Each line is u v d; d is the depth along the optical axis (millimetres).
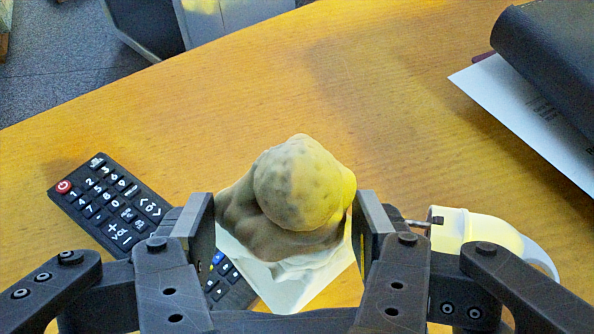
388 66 384
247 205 152
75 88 1471
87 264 109
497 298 104
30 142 343
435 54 391
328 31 414
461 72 338
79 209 283
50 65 1543
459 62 384
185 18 1153
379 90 367
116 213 282
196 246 129
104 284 110
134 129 348
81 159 332
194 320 81
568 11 306
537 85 302
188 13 1147
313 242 138
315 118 350
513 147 328
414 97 361
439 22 418
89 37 1629
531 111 313
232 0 1226
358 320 81
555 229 287
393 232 126
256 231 144
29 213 305
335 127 344
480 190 307
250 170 147
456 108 352
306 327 89
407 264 101
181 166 326
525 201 300
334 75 379
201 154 332
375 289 91
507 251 116
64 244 290
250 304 247
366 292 90
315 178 118
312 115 352
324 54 395
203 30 1213
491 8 428
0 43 1485
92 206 283
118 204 283
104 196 287
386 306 85
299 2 1724
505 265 110
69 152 336
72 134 347
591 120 270
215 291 248
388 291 90
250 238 145
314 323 90
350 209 300
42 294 97
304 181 117
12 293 97
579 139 297
